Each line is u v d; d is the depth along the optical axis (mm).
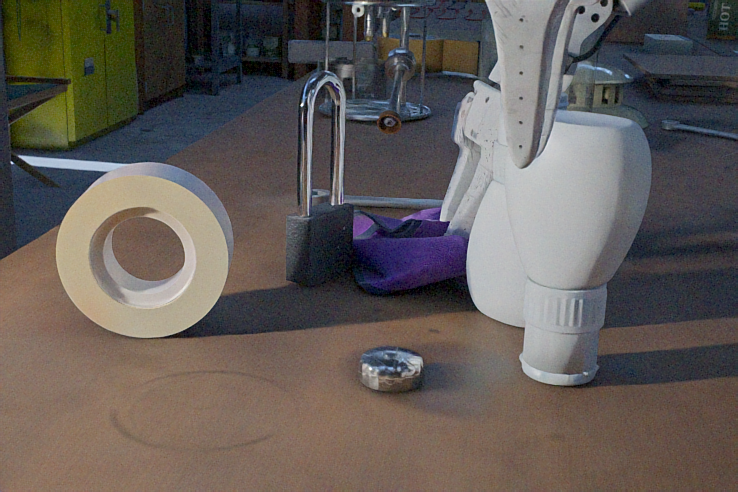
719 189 902
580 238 460
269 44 8014
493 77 650
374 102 1280
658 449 433
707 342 552
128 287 532
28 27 5018
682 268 678
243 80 7846
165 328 531
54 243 688
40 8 4983
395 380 476
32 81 4440
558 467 415
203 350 520
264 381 486
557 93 407
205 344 528
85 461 409
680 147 1085
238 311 575
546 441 437
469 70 1579
